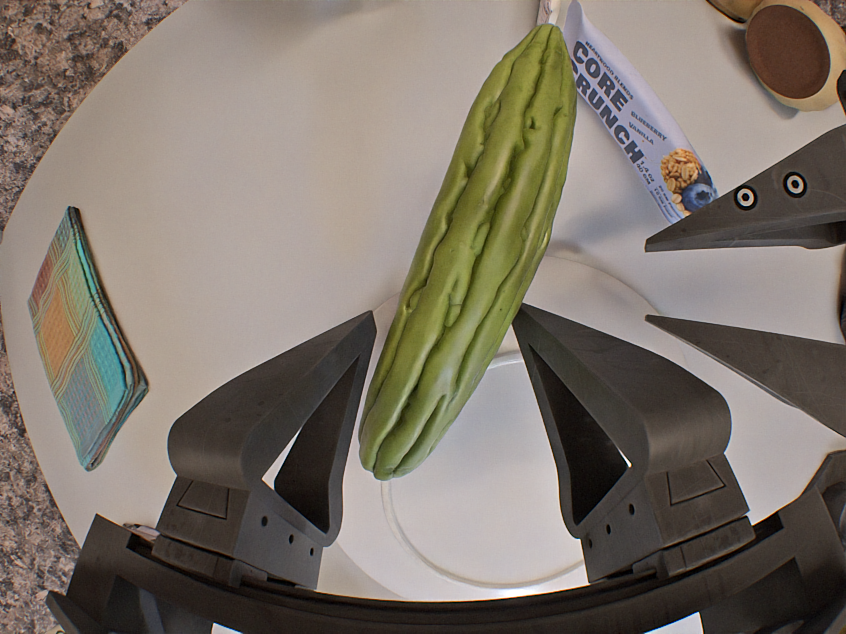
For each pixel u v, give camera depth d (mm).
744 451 173
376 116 188
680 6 166
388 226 188
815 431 164
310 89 190
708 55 167
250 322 195
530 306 103
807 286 165
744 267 172
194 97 198
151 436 205
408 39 185
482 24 181
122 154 204
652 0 168
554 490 164
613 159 178
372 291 190
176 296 200
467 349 94
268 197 193
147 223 201
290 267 193
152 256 201
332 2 188
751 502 172
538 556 165
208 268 197
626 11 172
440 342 92
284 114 192
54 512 218
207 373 199
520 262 84
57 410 219
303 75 191
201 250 198
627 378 54
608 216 179
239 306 196
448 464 168
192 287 198
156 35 202
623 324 164
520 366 165
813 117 154
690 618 176
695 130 172
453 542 169
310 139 191
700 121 171
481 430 166
